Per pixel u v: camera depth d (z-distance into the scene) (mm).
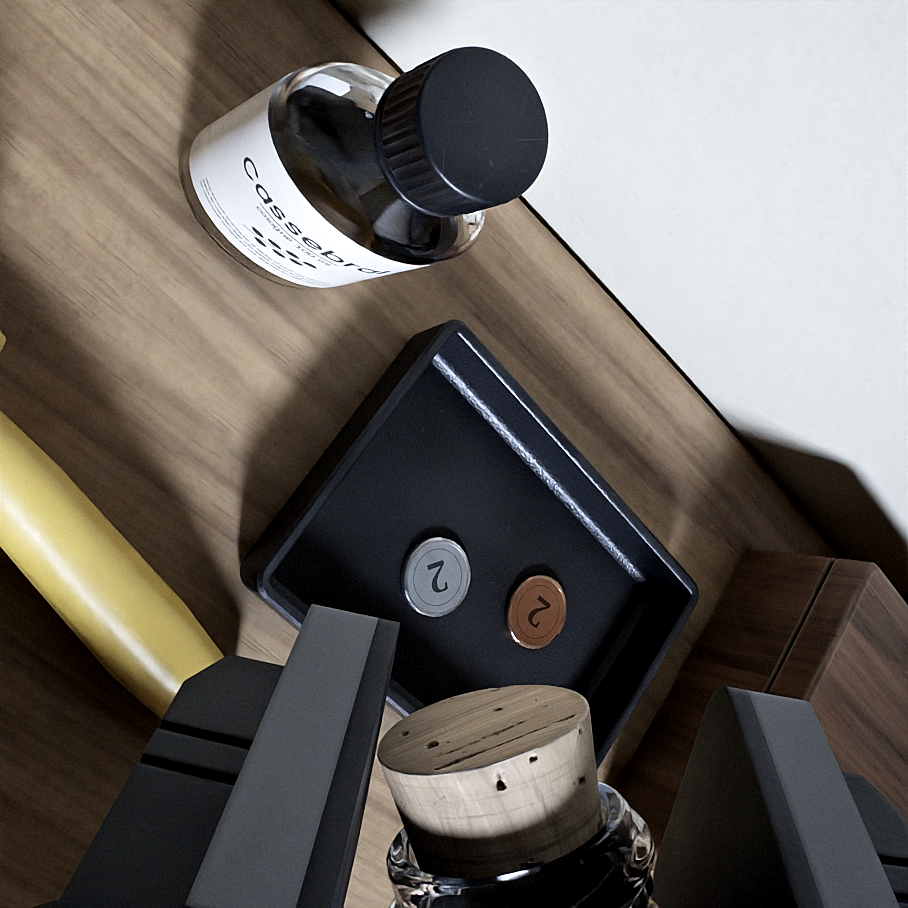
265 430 322
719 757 79
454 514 354
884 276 305
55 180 285
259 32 316
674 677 415
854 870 61
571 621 381
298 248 280
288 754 62
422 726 79
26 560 260
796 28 246
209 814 62
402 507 343
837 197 289
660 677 411
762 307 353
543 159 231
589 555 385
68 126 286
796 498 454
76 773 292
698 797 82
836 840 64
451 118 218
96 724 296
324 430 332
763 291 345
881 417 367
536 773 70
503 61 224
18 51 277
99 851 57
